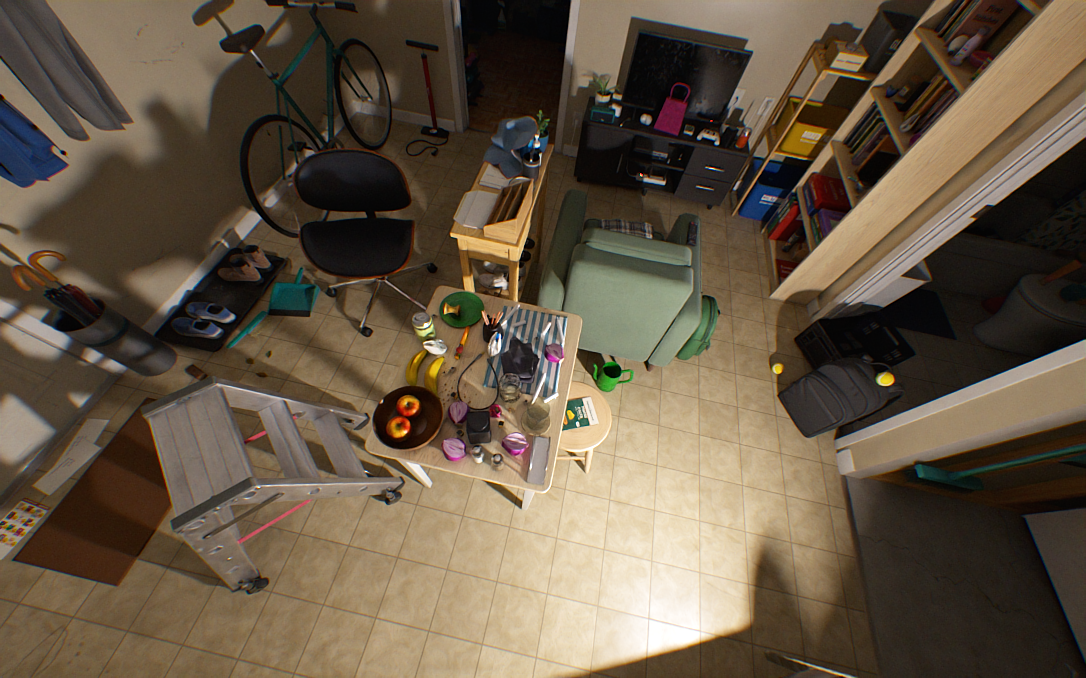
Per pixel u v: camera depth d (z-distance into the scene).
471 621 1.565
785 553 1.801
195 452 1.090
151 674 1.402
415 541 1.693
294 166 2.772
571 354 1.383
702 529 1.823
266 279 2.331
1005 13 1.613
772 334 2.463
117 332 1.716
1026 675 1.638
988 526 1.951
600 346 2.021
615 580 1.684
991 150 1.628
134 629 1.461
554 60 4.111
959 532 1.922
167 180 1.976
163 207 1.985
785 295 2.576
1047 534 1.855
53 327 1.593
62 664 1.394
